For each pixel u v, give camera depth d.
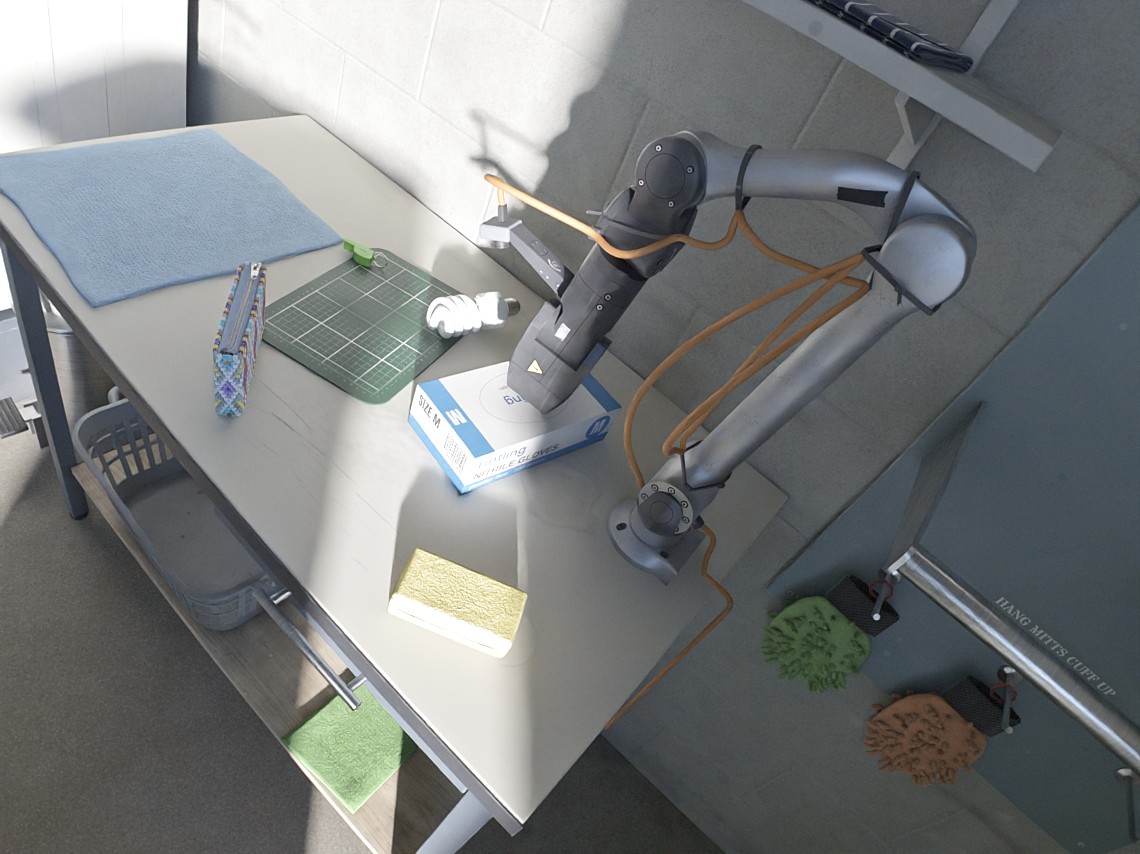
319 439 0.768
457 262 1.110
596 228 0.639
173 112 1.457
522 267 1.130
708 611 1.183
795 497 0.984
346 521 0.706
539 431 0.801
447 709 0.606
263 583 1.097
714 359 0.977
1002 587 0.821
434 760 0.697
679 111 0.859
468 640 0.640
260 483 0.702
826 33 0.514
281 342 0.846
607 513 0.839
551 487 0.837
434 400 0.778
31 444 1.551
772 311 0.893
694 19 0.798
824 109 0.751
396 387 0.860
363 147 1.250
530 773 0.591
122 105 1.357
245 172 1.083
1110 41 0.564
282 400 0.788
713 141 0.582
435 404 0.774
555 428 0.814
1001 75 0.632
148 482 1.379
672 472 0.727
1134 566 0.712
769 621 1.106
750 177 0.555
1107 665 0.771
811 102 0.757
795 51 0.744
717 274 0.920
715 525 0.888
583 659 0.688
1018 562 0.797
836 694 1.080
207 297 0.862
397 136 1.185
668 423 1.003
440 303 0.930
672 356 0.577
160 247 0.892
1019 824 0.954
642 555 0.789
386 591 0.667
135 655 1.323
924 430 0.828
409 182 1.213
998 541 0.803
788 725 1.172
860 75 0.713
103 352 0.747
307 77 1.269
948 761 0.913
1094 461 0.701
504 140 1.047
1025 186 0.659
